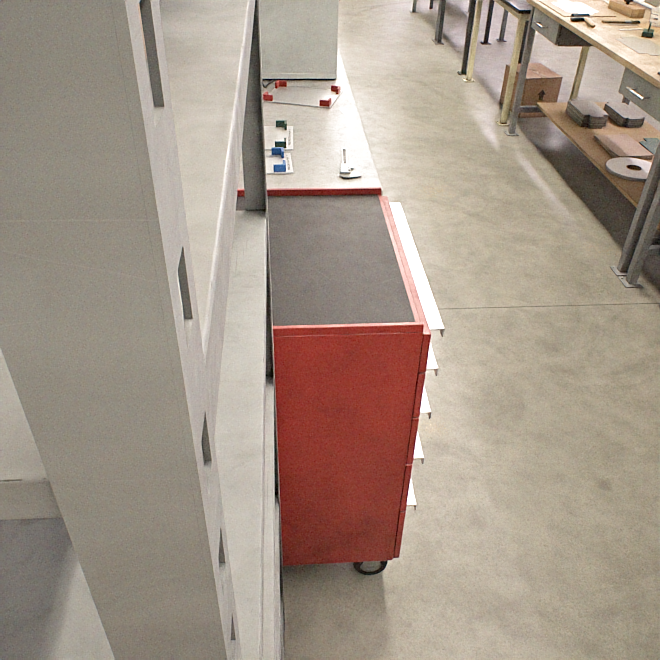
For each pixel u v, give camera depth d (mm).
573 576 1916
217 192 286
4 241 116
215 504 190
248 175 998
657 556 1975
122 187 111
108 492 158
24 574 522
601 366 2683
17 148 106
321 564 1934
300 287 1430
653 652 1741
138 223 115
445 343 2788
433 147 4545
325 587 1875
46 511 165
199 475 158
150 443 149
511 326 2893
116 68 100
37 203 112
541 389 2565
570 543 2006
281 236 1610
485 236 3542
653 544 2008
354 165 2045
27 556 535
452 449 2306
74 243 117
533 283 3176
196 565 179
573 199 3925
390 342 1323
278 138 2203
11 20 95
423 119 4992
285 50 2663
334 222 1673
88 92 101
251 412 672
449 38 7013
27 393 138
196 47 477
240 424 658
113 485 157
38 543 544
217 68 436
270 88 2649
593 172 4248
